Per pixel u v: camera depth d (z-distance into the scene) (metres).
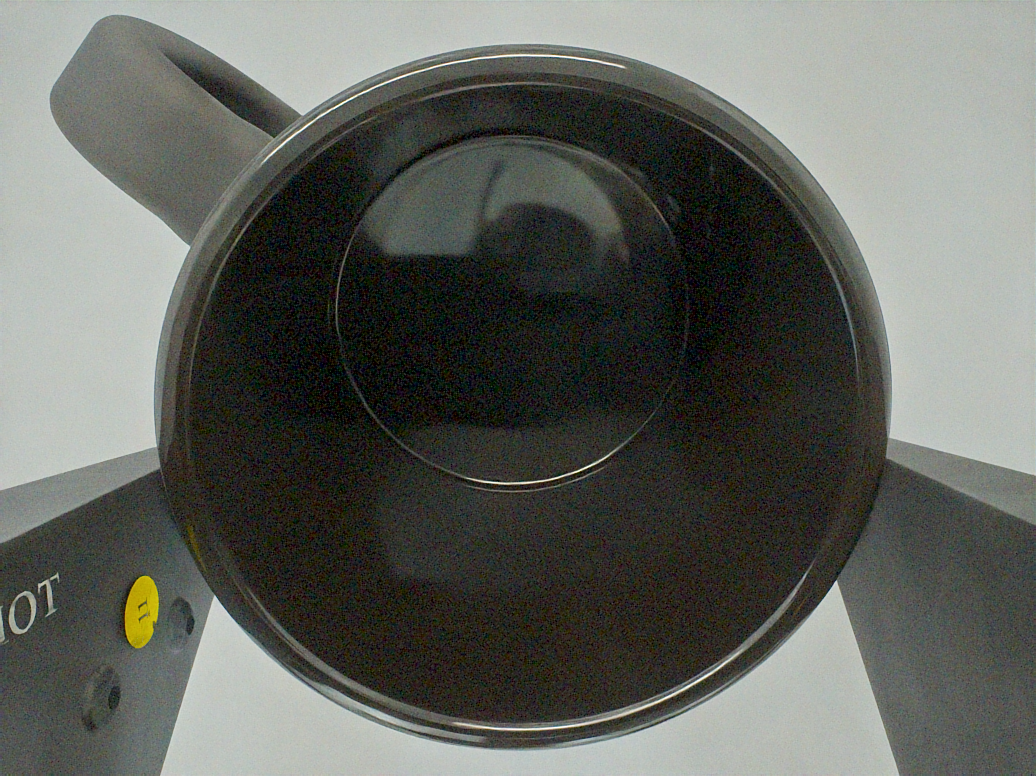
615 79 0.078
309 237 0.118
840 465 0.093
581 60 0.078
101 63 0.079
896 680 0.088
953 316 0.437
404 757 0.358
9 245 0.461
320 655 0.095
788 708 0.363
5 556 0.062
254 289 0.099
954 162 0.475
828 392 0.097
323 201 0.108
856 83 0.498
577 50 0.078
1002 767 0.068
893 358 0.428
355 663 0.099
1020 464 0.405
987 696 0.070
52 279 0.452
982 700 0.071
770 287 0.110
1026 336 0.432
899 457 0.091
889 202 0.465
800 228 0.084
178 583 0.094
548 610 0.124
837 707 0.363
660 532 0.132
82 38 0.521
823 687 0.366
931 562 0.081
